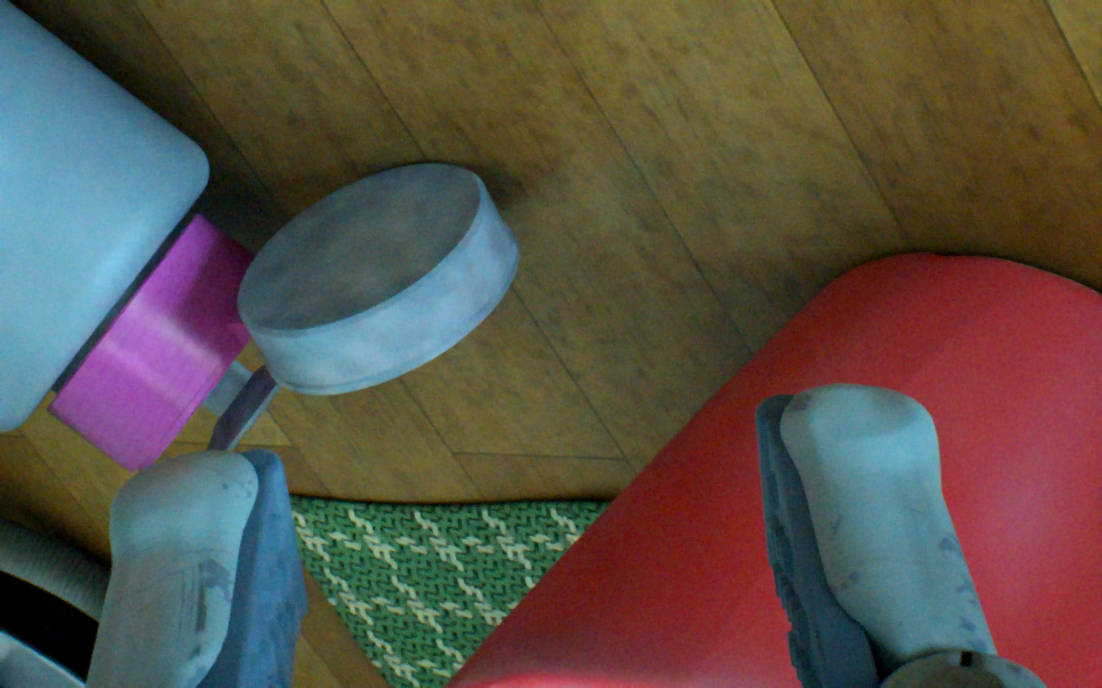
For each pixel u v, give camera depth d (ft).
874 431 0.700
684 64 1.361
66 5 1.589
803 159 1.367
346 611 1.926
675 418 1.576
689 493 1.244
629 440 1.614
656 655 1.147
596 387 1.593
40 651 2.095
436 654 1.905
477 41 1.428
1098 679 1.170
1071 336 1.293
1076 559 1.201
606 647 1.163
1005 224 1.327
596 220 1.484
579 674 1.159
